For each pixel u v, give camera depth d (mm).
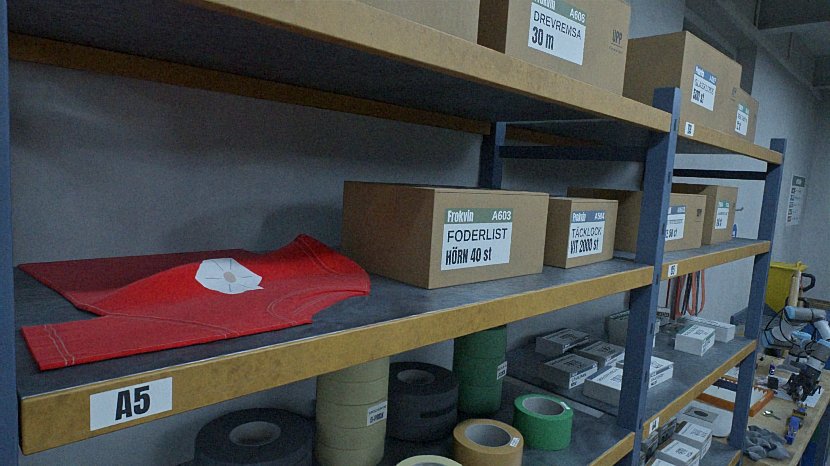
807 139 4386
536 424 939
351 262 733
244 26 518
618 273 882
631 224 1181
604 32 865
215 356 389
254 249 882
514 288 703
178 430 827
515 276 788
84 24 550
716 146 1184
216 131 811
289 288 603
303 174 933
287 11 390
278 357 422
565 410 973
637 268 947
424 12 555
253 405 918
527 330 1545
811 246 4715
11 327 294
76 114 678
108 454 757
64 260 688
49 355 360
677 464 1595
